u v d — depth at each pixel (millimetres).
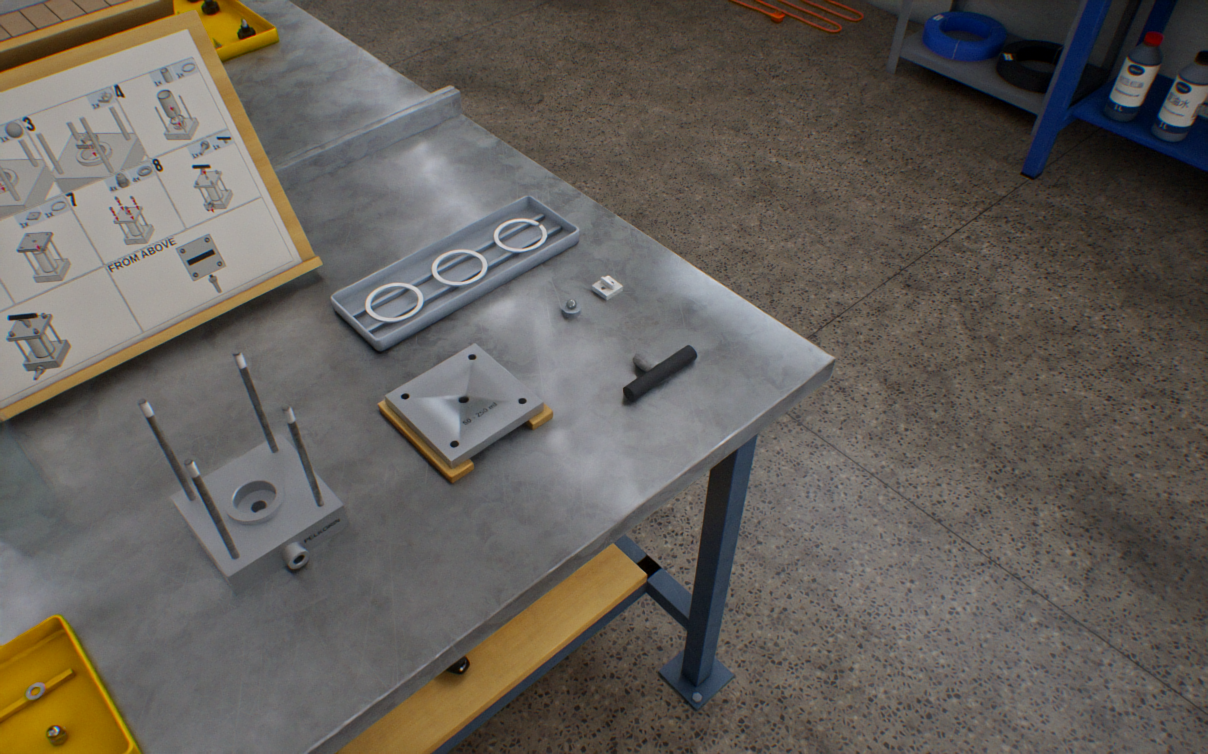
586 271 1228
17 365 1052
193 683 845
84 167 1064
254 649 867
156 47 1090
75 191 1062
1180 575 1874
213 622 886
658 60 3328
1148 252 2561
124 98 1078
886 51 3345
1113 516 1973
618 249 1258
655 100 3143
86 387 1099
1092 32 2462
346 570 923
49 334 1066
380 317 1154
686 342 1134
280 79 1582
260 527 918
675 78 3240
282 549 911
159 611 895
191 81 1115
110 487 998
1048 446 2105
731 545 1417
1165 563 1894
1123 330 2355
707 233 2649
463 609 892
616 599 1608
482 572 919
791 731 1671
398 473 1004
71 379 1072
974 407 2188
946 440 2121
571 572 951
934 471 2062
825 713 1692
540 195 1344
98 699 833
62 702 831
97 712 824
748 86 3196
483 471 1004
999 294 2454
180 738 810
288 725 817
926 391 2224
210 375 1109
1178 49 2869
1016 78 2957
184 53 1107
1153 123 2670
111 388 1097
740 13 3564
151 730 816
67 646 868
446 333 1152
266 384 1097
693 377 1094
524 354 1125
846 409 2190
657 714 1696
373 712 838
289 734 811
